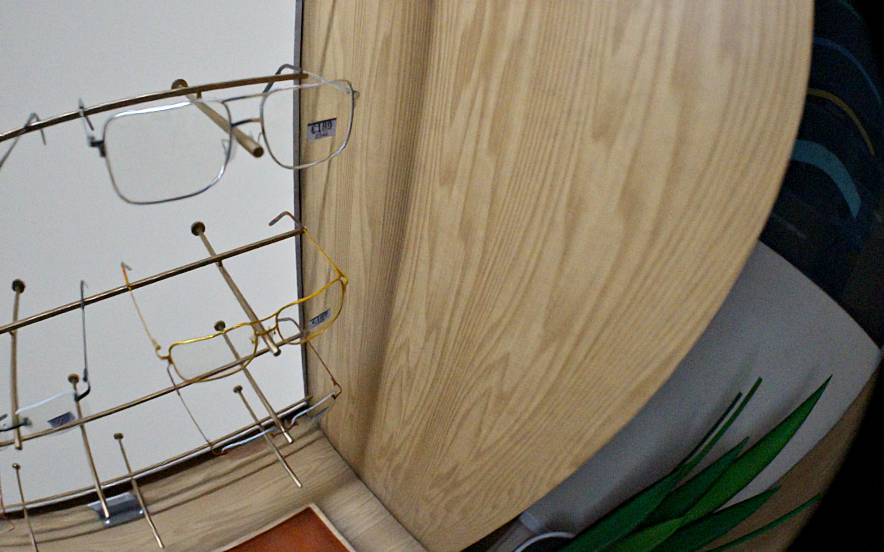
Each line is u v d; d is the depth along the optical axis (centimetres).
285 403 56.9
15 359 17.5
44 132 21.3
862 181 16.4
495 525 27.7
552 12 14.6
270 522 45.1
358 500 50.2
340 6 26.5
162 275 26.1
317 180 36.5
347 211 33.6
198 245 35.0
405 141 25.3
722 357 44.9
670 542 32.8
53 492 32.4
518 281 20.7
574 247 17.3
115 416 36.1
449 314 26.3
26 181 21.6
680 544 29.8
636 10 11.4
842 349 19.7
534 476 22.6
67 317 28.1
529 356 21.2
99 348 31.7
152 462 43.5
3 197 20.5
